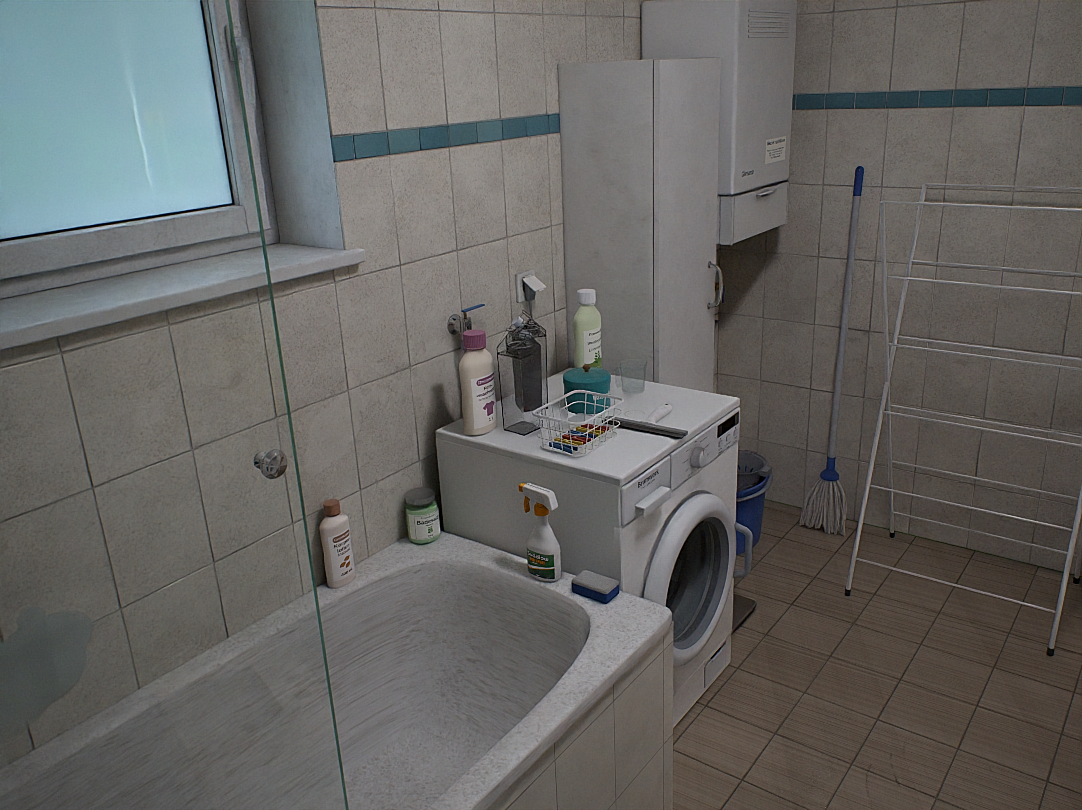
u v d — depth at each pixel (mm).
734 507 2519
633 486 2020
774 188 3026
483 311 2442
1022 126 2801
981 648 2744
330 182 1988
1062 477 3033
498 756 1570
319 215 2042
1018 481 3120
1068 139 2738
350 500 2167
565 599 2048
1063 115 2727
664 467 2126
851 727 2444
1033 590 3026
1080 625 2833
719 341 3645
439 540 2309
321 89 1919
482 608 2208
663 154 2427
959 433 3190
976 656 2709
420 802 2060
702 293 2752
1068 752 2326
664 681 1998
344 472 2135
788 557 3292
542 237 2596
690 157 2548
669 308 2602
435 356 2319
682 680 2434
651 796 2048
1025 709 2483
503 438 2217
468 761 2163
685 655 2305
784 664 2710
